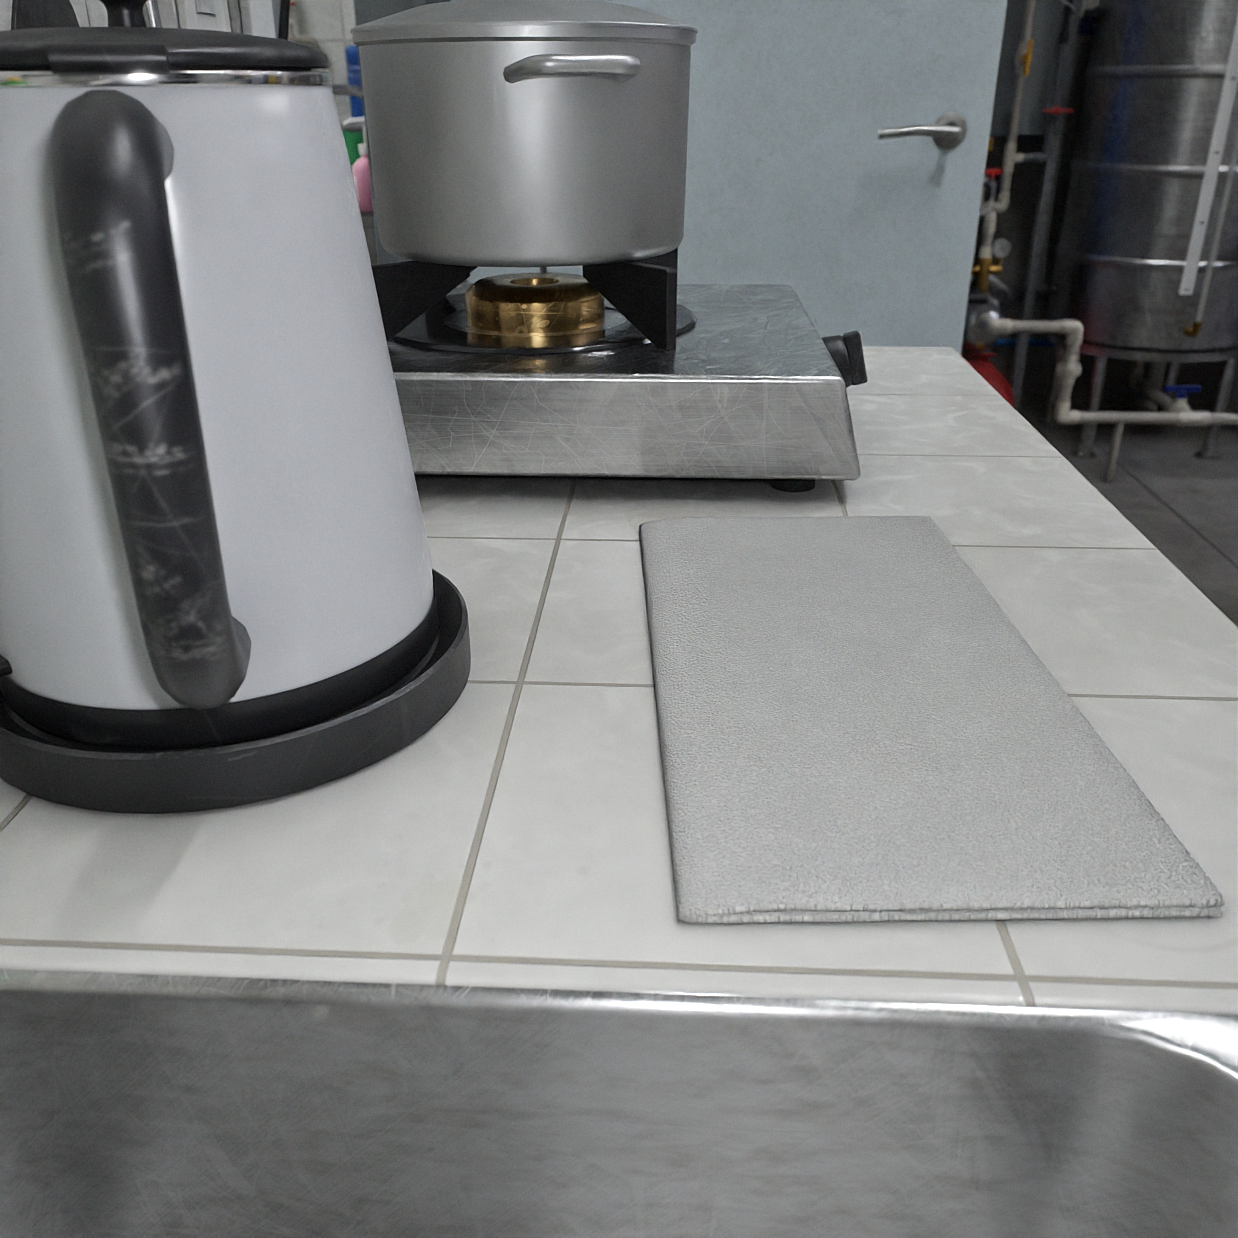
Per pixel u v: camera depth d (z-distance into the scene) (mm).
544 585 512
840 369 710
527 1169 303
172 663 281
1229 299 3205
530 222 607
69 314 306
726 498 618
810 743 377
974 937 300
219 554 280
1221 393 3396
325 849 336
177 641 277
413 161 612
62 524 328
